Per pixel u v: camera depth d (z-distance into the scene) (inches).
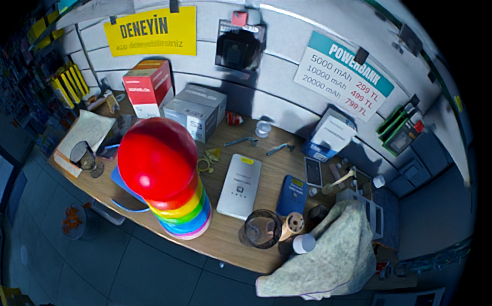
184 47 10.93
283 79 11.27
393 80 5.28
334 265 9.12
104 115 16.36
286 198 12.84
